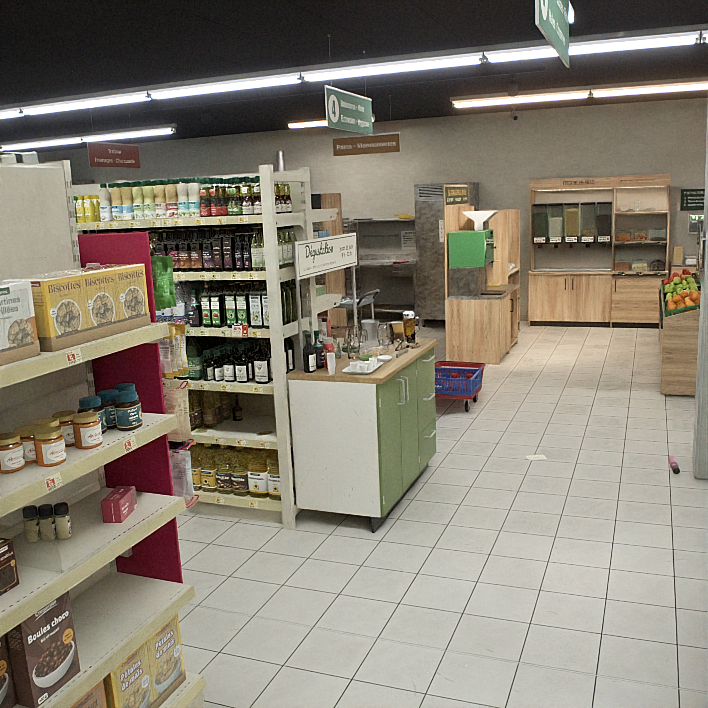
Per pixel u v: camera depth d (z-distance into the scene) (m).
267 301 4.180
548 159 10.429
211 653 3.156
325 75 6.194
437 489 4.838
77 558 2.212
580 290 10.169
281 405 4.188
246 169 12.129
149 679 2.564
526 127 10.447
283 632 3.293
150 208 4.342
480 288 8.423
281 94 7.775
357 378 4.084
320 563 3.916
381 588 3.635
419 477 5.056
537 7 2.229
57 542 2.325
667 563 3.728
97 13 4.237
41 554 2.246
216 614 3.462
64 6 4.046
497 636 3.187
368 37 5.267
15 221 2.354
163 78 6.527
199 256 4.296
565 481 4.865
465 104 8.599
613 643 3.089
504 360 8.470
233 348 4.420
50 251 2.500
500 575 3.703
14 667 2.046
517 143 10.535
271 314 4.095
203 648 3.195
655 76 7.592
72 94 7.109
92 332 2.236
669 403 6.495
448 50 5.815
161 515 2.526
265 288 4.280
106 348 2.240
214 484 4.583
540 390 7.124
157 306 2.663
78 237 2.665
